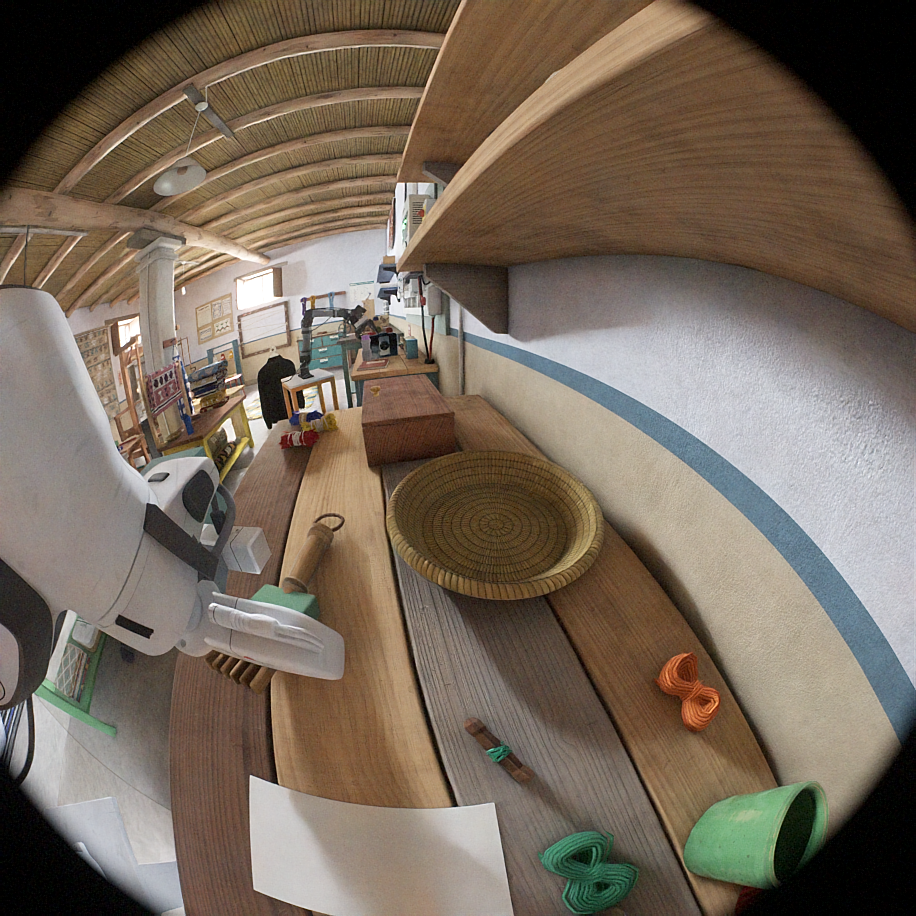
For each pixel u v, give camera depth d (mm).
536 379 564
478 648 243
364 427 488
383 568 331
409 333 2338
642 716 144
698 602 220
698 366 204
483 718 179
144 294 992
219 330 4097
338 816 77
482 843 62
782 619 90
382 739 158
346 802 93
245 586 286
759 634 115
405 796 108
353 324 1591
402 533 318
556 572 275
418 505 401
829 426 55
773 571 119
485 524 384
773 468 128
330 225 3139
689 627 212
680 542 262
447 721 178
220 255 2713
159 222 623
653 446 300
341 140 944
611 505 398
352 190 2119
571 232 211
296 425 718
